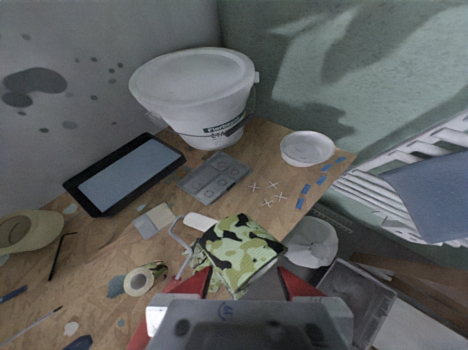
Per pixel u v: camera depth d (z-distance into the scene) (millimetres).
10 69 233
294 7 291
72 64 273
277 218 324
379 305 740
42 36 232
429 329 715
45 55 246
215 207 347
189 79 265
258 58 420
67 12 233
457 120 238
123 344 252
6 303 294
